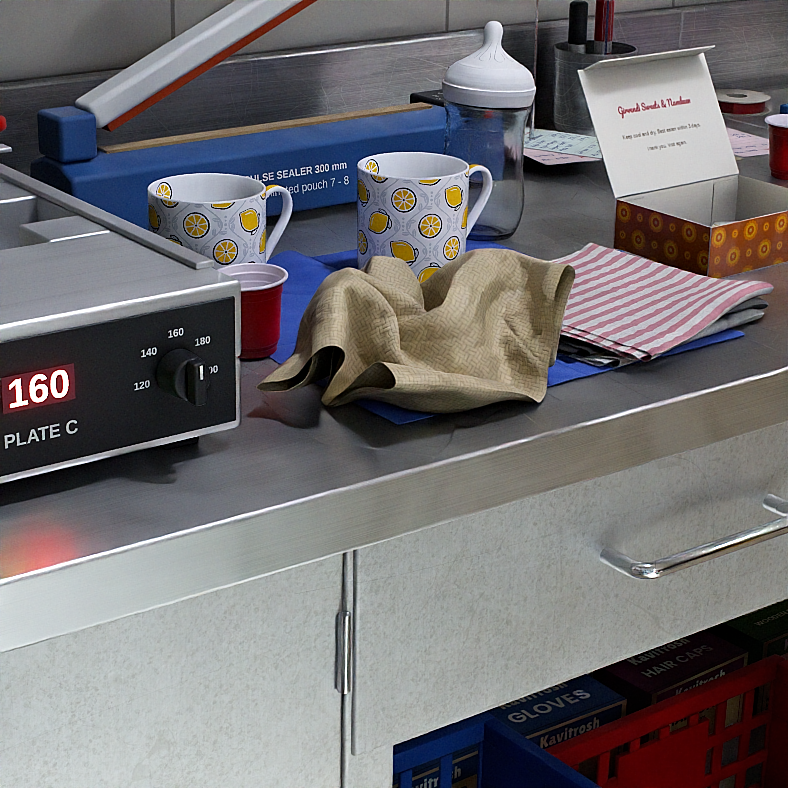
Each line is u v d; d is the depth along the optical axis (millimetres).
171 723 1041
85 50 1594
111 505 1012
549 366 1196
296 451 1088
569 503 1181
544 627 1201
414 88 1795
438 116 1623
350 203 1605
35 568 939
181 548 985
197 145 1496
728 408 1214
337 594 1087
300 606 1073
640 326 1258
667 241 1436
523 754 1748
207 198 1342
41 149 1447
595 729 1877
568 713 2024
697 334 1274
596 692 2067
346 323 1126
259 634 1061
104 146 1471
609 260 1393
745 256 1431
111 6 1596
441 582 1134
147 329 1027
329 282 1157
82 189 1422
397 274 1252
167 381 1030
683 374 1222
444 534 1124
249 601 1049
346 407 1155
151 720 1032
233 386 1073
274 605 1061
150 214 1290
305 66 1714
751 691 1999
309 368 1190
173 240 1277
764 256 1445
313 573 1071
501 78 1448
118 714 1018
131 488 1034
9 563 944
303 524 1030
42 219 1219
